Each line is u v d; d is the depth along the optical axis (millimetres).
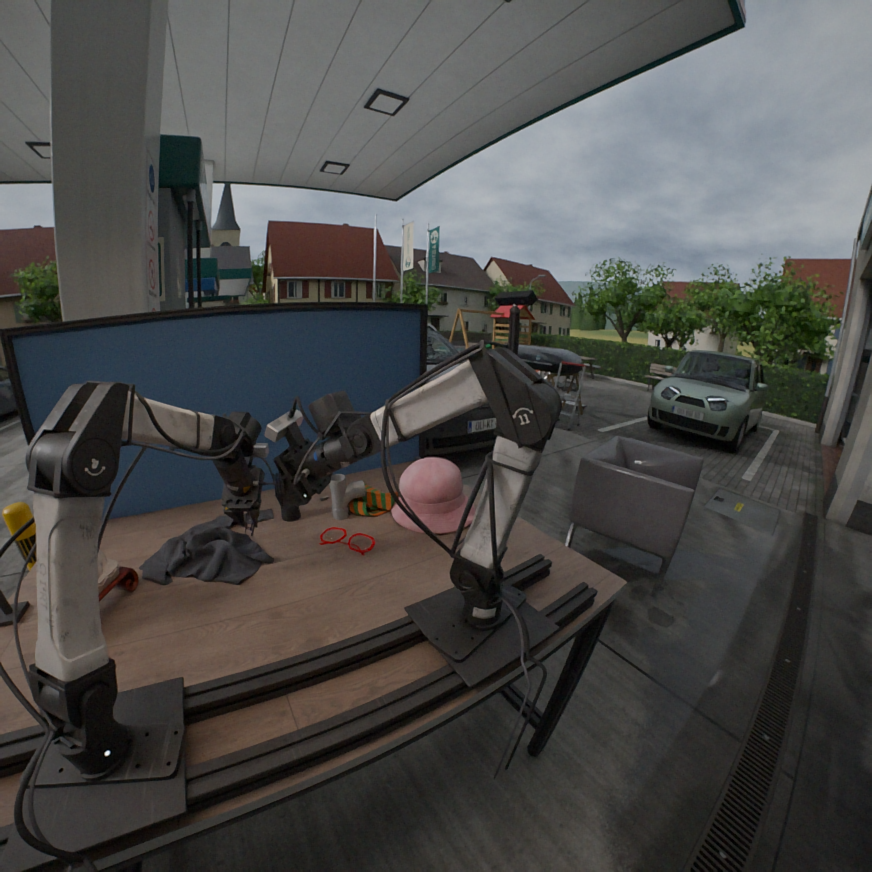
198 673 424
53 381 636
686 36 1627
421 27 1942
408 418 476
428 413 459
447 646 479
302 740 329
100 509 272
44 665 207
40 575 219
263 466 1054
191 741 319
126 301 873
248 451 608
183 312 787
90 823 181
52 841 157
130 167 741
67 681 206
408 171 5043
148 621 499
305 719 386
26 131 2127
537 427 373
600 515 1878
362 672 478
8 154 2343
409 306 1164
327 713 400
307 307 977
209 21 1618
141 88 665
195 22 1596
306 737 332
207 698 356
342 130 3615
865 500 1939
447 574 730
